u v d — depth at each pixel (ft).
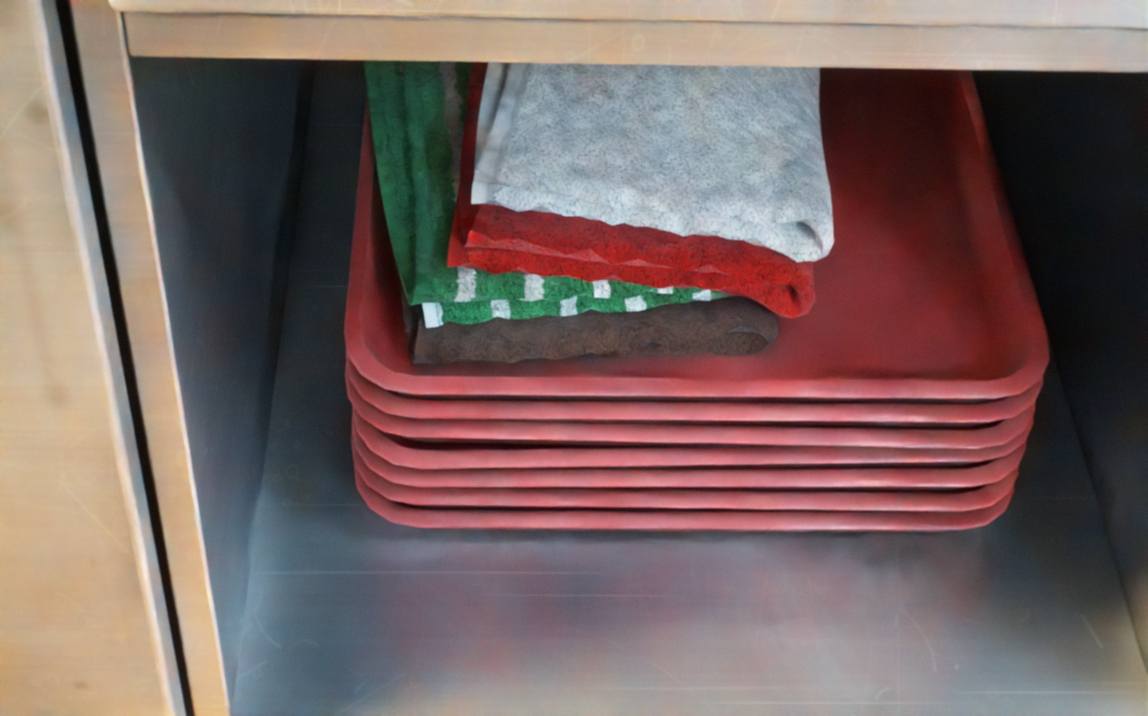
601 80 2.748
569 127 2.665
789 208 2.546
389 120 2.878
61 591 2.220
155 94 1.944
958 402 2.593
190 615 2.359
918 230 2.862
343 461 2.845
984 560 2.754
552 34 1.795
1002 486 2.711
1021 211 3.281
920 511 2.735
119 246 1.956
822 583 2.711
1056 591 2.717
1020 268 2.720
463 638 2.617
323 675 2.564
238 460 2.563
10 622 2.256
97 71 1.809
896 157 2.989
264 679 2.555
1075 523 2.812
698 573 2.716
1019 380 2.555
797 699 2.565
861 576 2.723
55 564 2.188
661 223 2.577
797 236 2.577
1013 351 2.655
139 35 1.783
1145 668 2.627
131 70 1.819
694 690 2.569
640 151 2.632
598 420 2.592
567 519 2.692
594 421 2.595
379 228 2.781
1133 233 2.694
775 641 2.634
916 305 2.741
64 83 1.775
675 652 2.614
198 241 2.220
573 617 2.651
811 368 2.639
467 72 2.928
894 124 3.051
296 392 2.946
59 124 1.771
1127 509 2.713
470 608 2.655
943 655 2.628
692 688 2.571
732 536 2.768
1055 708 2.570
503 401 2.552
